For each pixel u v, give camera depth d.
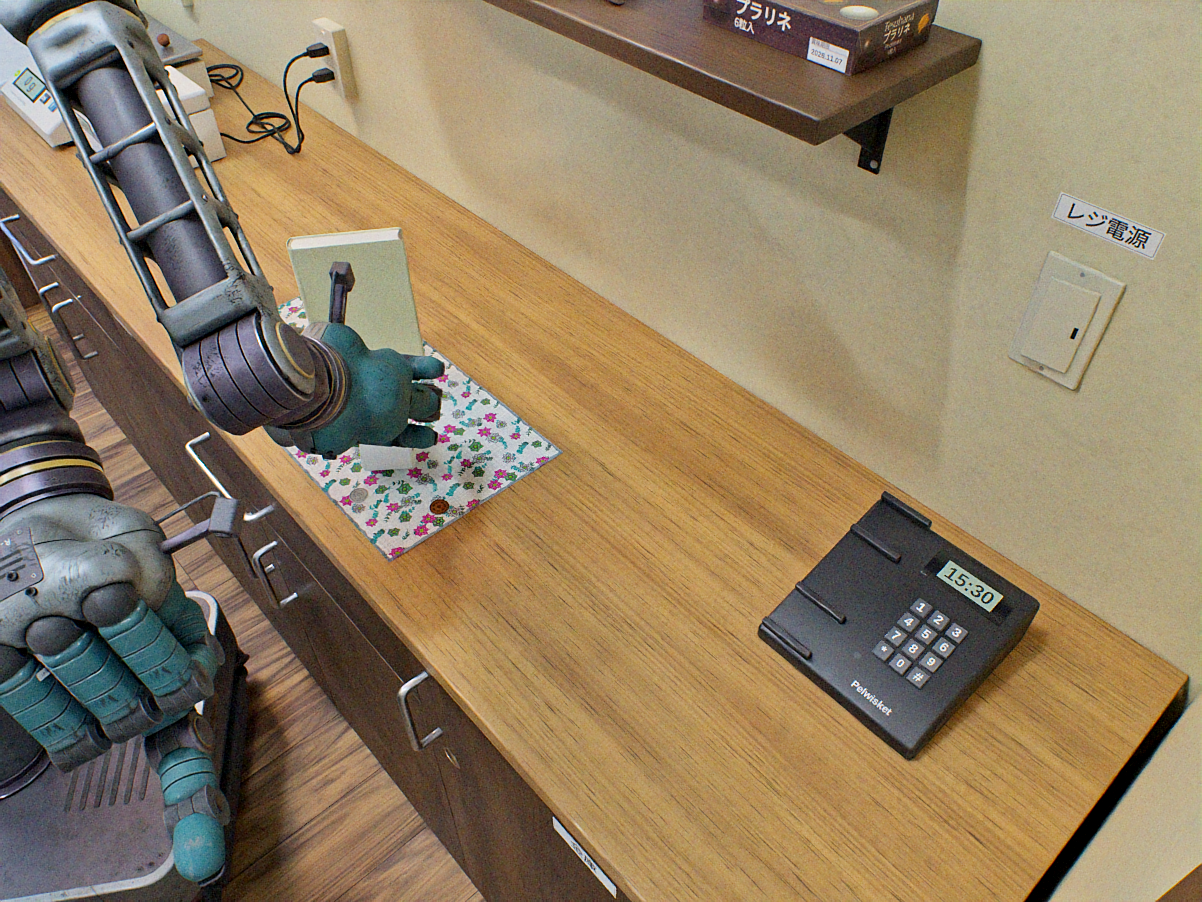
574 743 0.869
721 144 1.049
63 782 1.434
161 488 2.258
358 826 1.666
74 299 1.727
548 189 1.352
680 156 1.108
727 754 0.860
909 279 0.943
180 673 0.598
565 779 0.844
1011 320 0.877
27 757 1.432
